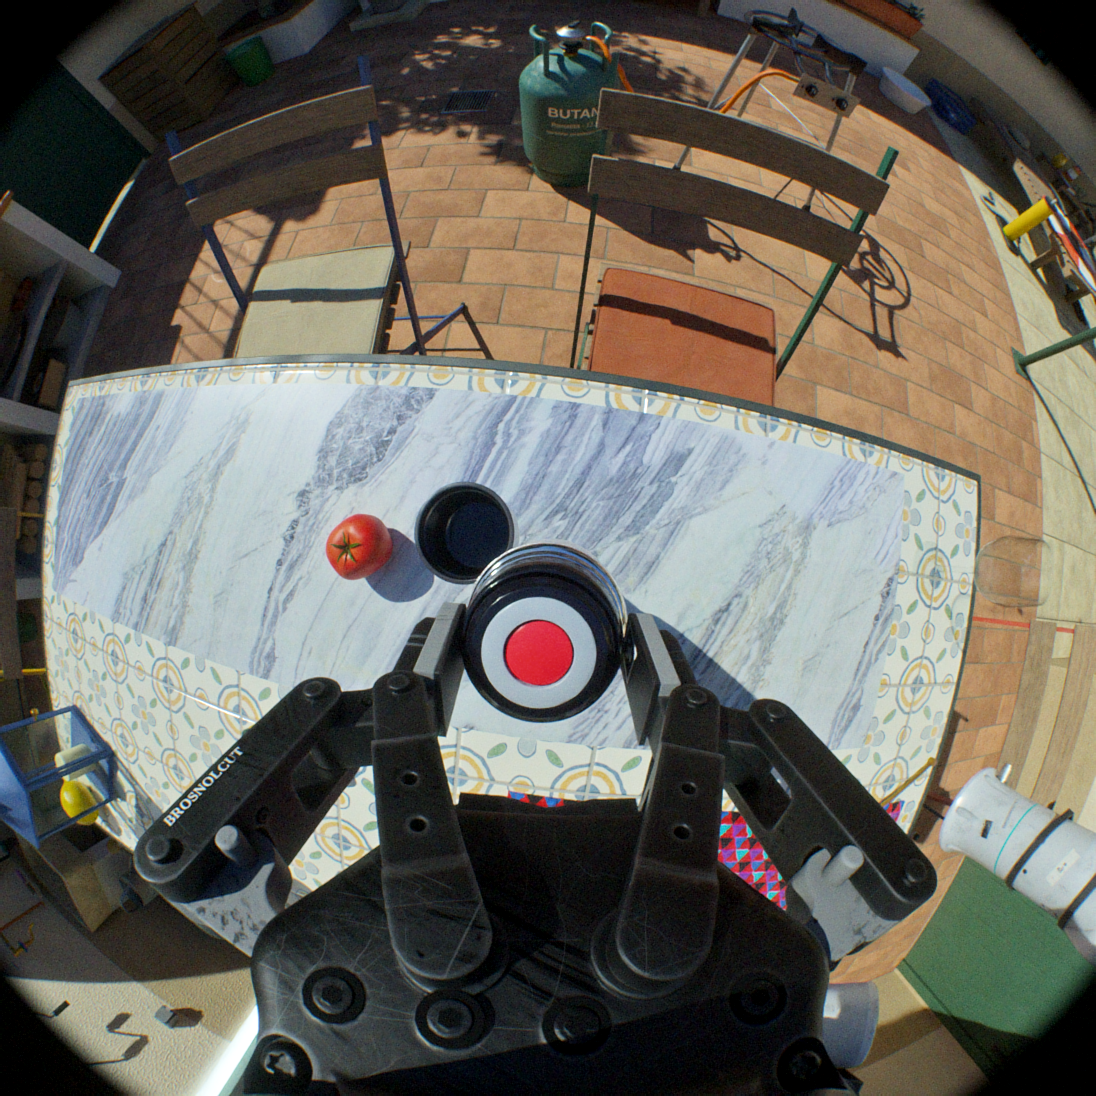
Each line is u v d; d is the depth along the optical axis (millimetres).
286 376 407
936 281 1149
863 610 398
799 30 498
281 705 76
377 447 404
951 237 1153
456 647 116
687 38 1179
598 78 717
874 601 398
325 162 434
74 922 606
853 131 1164
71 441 409
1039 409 1137
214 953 996
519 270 1156
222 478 405
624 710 399
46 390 1005
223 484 405
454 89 1175
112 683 403
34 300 794
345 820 399
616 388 404
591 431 403
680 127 361
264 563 403
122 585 404
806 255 1152
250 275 1164
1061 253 859
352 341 655
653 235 1158
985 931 724
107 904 815
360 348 655
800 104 1168
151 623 403
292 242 1165
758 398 650
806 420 402
